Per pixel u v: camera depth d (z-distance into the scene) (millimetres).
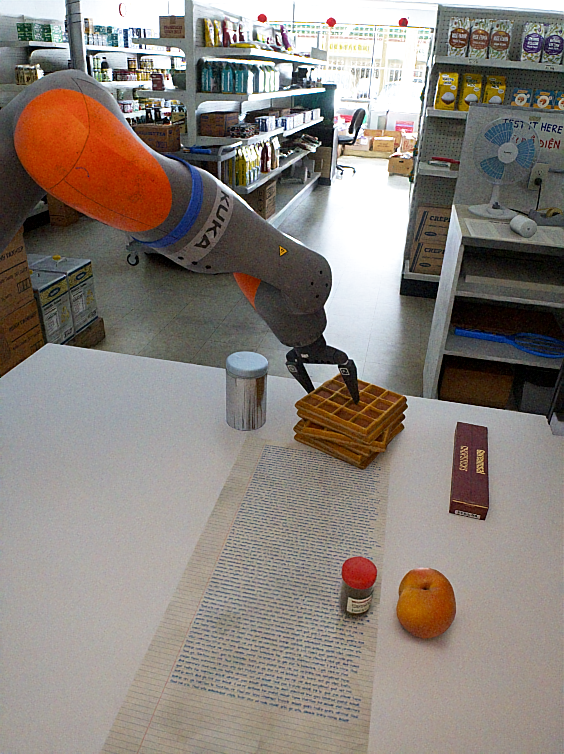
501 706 655
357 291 4023
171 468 1030
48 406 1192
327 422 1054
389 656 712
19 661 678
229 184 4269
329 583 813
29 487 964
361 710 647
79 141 585
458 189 2503
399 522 932
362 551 871
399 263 4664
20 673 664
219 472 1026
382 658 709
